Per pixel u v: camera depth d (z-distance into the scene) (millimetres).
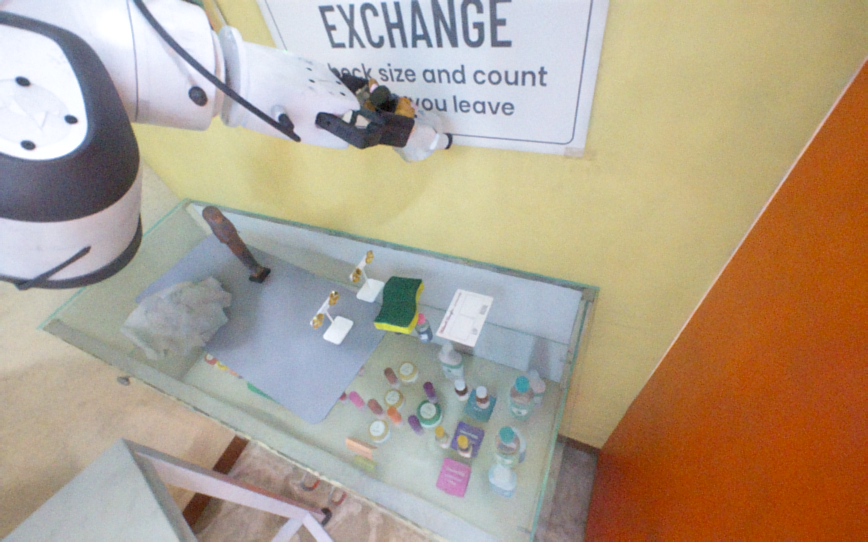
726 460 385
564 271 670
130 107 255
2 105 178
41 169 184
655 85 395
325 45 511
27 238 207
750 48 342
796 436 286
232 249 733
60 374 939
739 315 440
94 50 219
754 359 379
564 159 502
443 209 674
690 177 453
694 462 464
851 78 331
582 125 452
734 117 388
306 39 515
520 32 403
